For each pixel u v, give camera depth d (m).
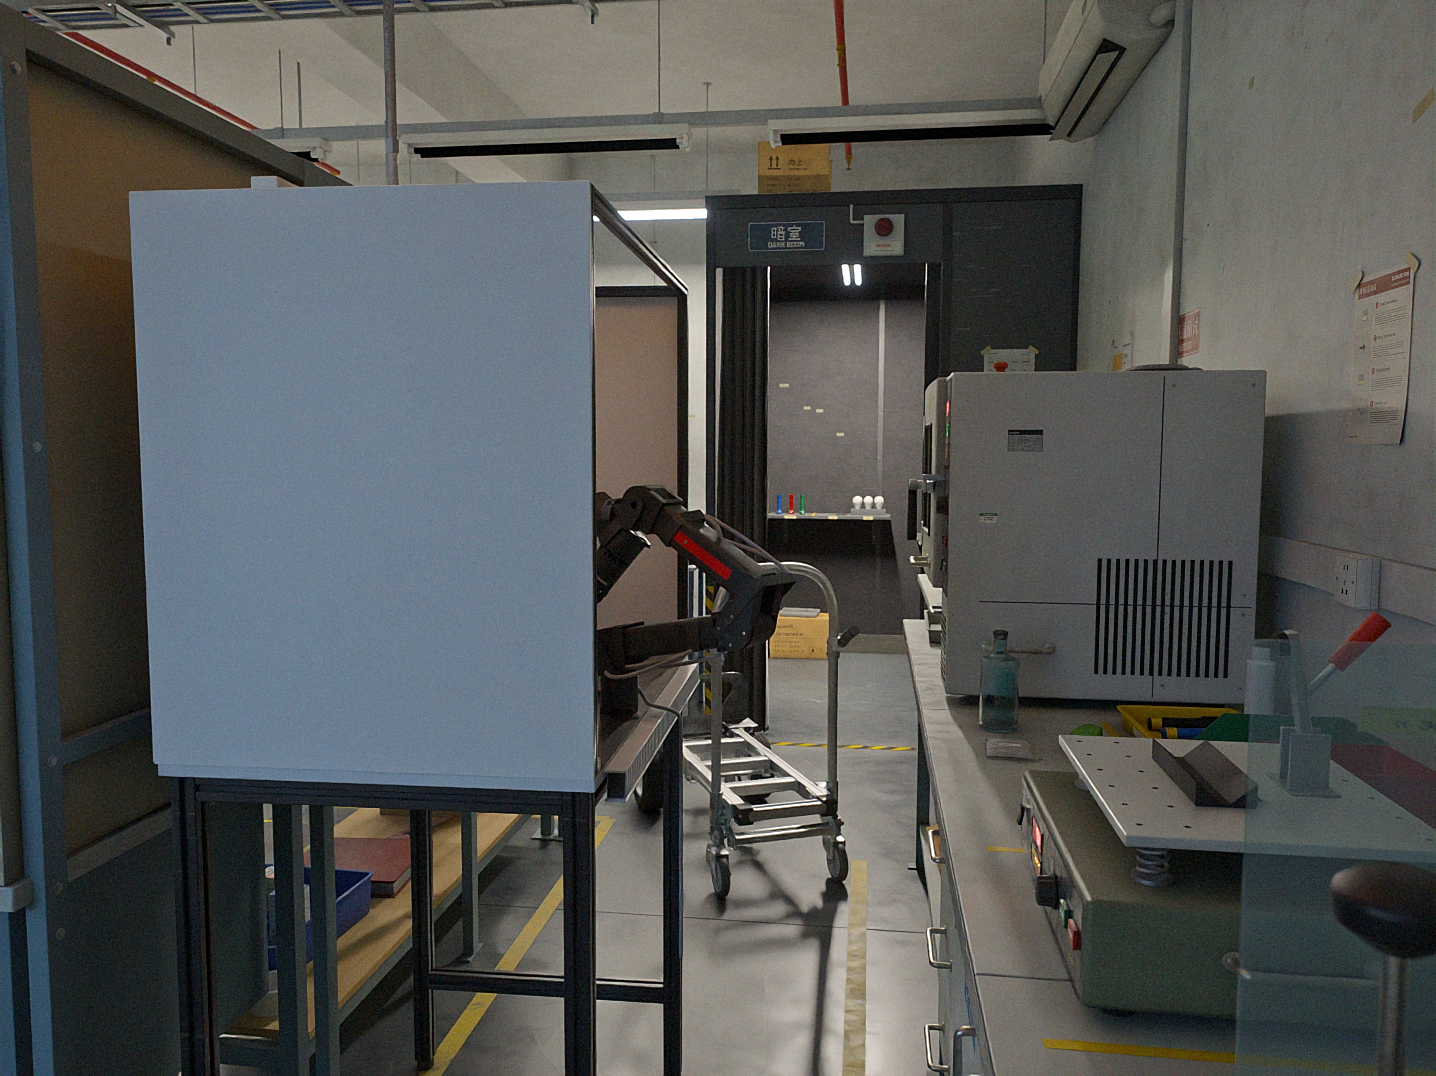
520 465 1.340
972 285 4.567
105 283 1.474
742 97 5.823
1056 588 2.201
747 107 5.992
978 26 4.842
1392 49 1.815
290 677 1.399
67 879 1.381
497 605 1.359
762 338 4.876
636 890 3.247
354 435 1.362
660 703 1.790
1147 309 3.389
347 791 1.429
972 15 4.720
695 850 3.571
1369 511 1.868
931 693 2.370
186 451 1.389
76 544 1.427
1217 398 2.126
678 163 6.966
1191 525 2.153
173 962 1.764
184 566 1.403
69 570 1.415
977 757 1.879
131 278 1.525
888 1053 2.378
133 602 1.539
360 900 2.573
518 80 5.567
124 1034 1.651
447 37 4.991
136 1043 1.678
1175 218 3.015
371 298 1.344
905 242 4.587
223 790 1.449
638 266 7.059
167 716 1.424
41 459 1.326
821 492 7.007
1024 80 5.547
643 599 2.213
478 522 1.353
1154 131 3.341
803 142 4.318
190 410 1.384
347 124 6.339
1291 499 2.212
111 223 1.484
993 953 1.149
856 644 7.057
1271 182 2.353
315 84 5.646
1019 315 4.550
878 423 6.916
